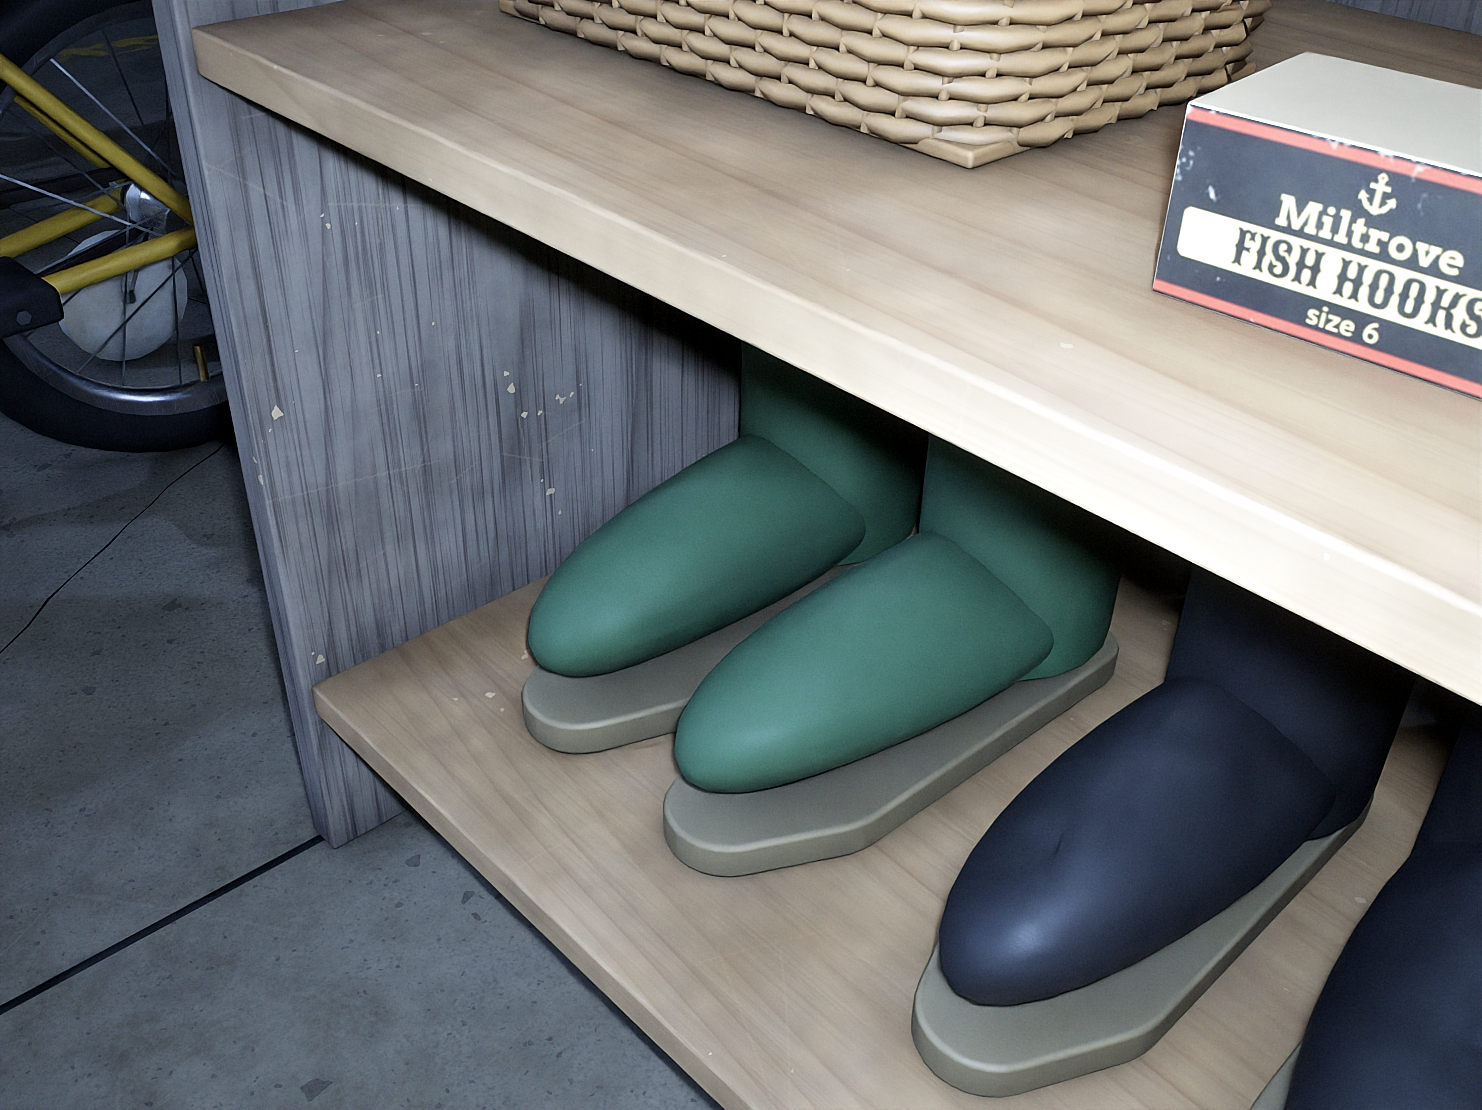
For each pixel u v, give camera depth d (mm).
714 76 499
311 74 511
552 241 430
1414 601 264
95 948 752
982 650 661
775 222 402
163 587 1022
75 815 832
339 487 710
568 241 424
